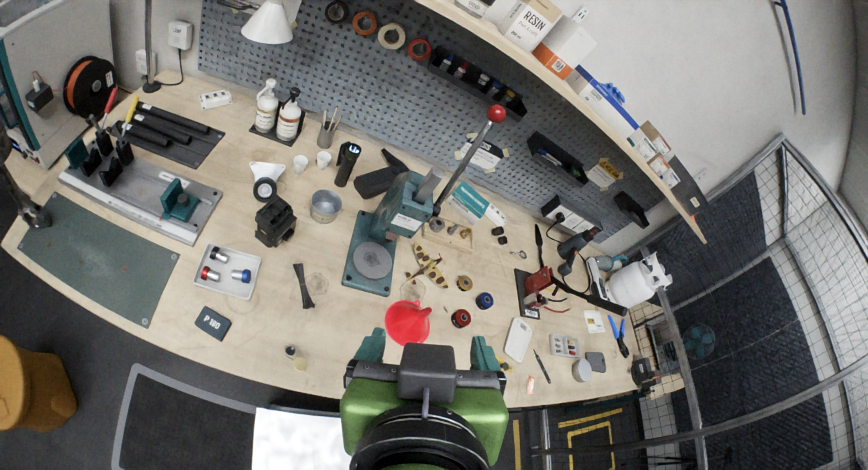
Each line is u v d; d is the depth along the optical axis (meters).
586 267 1.270
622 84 0.730
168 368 0.794
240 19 0.547
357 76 0.758
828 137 0.600
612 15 0.566
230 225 0.539
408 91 0.778
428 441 0.098
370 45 0.662
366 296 0.635
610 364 0.961
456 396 0.143
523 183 1.061
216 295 0.448
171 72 0.624
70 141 0.390
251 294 0.482
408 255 0.768
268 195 0.603
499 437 0.128
